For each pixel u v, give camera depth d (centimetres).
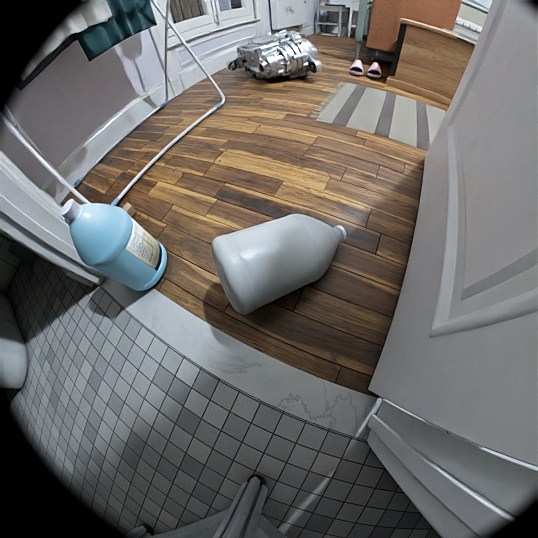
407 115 88.3
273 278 34.3
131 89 78.6
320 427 35.1
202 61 111.1
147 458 28.2
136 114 89.6
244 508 18.4
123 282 40.4
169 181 66.4
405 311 38.9
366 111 87.4
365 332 44.3
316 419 35.8
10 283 44.5
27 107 31.3
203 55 108.6
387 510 24.5
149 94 90.3
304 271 37.9
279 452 32.3
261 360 41.5
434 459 15.3
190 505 23.9
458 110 43.2
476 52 31.3
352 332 44.3
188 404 36.0
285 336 43.9
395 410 30.2
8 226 18.2
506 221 17.4
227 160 70.3
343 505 26.0
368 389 37.6
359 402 37.3
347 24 205.3
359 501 26.3
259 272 32.7
